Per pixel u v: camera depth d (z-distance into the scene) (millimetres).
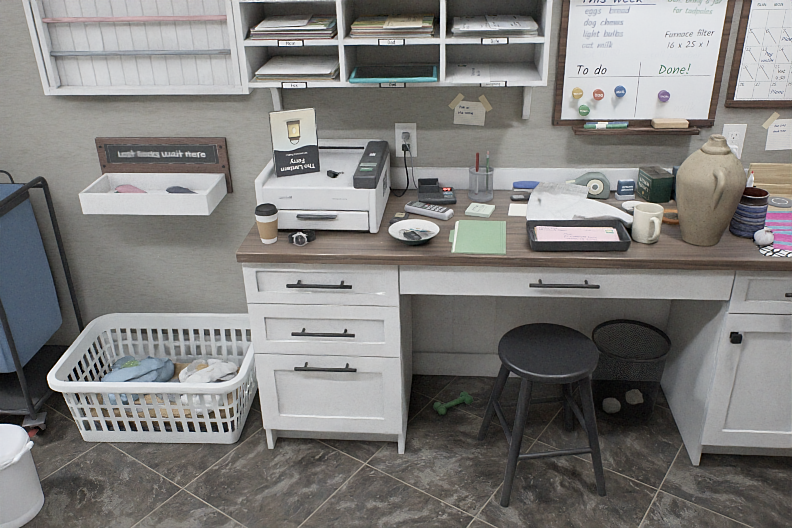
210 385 2315
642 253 2002
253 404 2674
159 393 2362
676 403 2517
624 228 2069
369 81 2052
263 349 2249
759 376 2148
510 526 2126
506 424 2243
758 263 1950
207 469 2374
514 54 2266
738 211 2055
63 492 2297
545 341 2190
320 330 2209
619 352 2707
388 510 2194
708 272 2004
